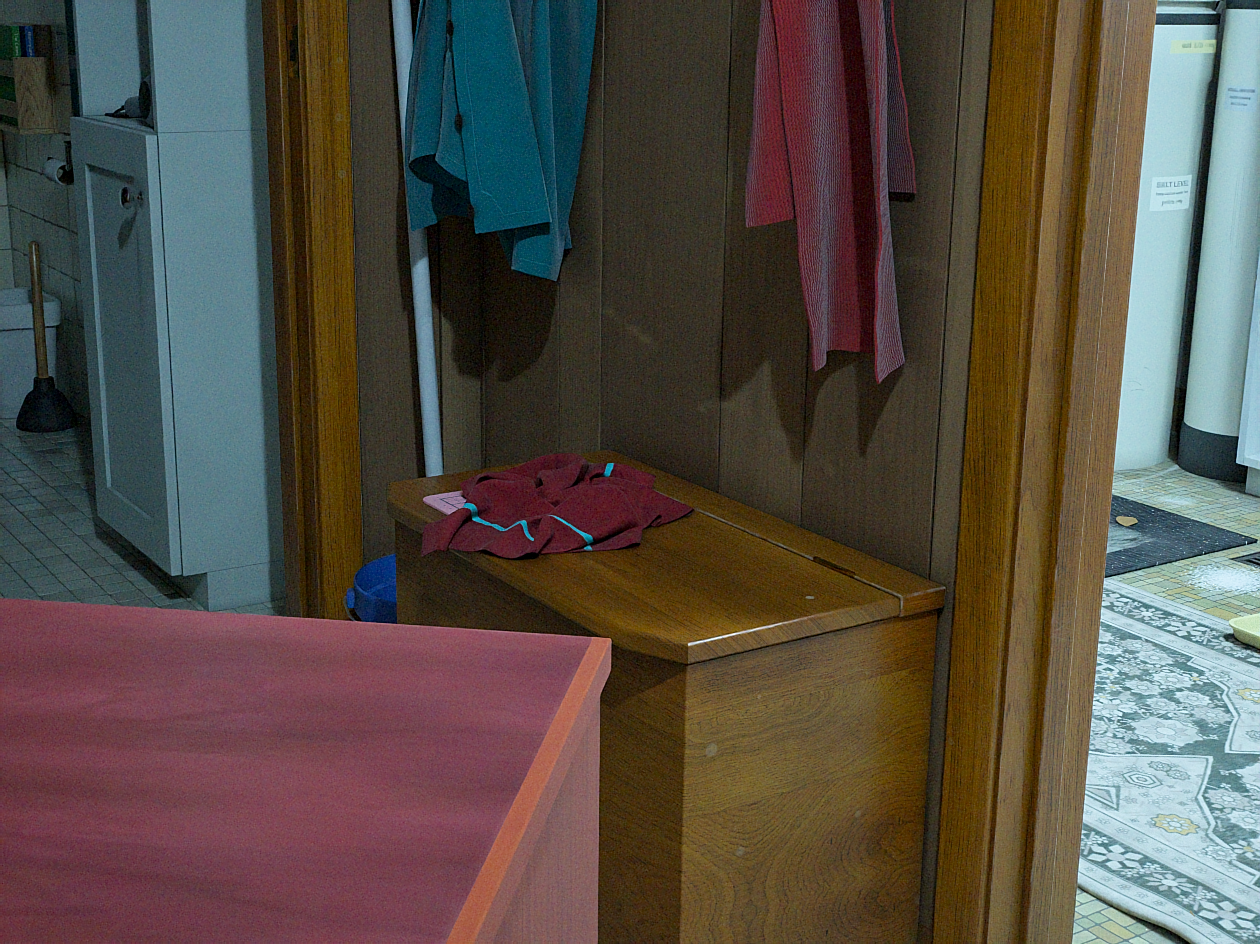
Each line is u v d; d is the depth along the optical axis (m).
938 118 1.641
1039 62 1.520
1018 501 1.624
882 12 1.606
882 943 1.791
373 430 2.406
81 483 3.655
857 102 1.683
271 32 2.268
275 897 0.697
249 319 2.837
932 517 1.725
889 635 1.695
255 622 0.995
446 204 2.228
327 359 2.335
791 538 1.853
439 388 2.447
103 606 1.018
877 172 1.596
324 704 0.884
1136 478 3.806
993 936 1.745
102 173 2.914
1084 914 2.003
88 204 2.982
